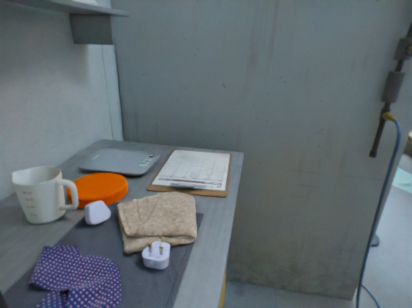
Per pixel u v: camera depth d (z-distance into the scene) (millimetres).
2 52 687
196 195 755
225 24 1079
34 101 794
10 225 616
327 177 1253
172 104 1246
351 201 1278
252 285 1582
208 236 600
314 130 1180
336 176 1243
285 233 1412
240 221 1433
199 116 1246
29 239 576
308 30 1037
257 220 1411
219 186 796
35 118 804
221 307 1186
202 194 754
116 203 705
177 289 470
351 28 1010
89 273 493
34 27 771
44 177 666
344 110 1127
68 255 525
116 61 1223
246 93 1168
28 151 791
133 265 516
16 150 751
